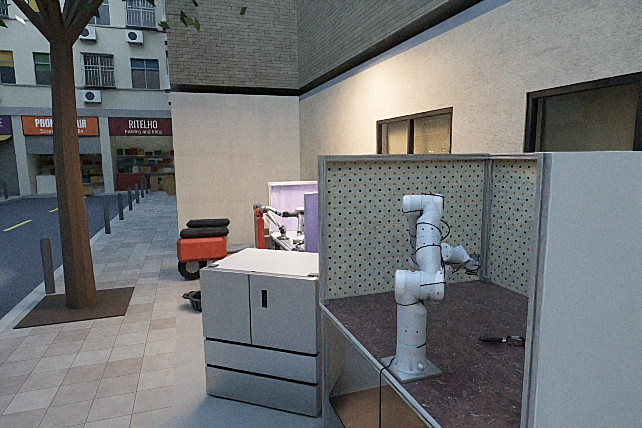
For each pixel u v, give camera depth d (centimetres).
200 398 311.6
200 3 727.4
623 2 214.0
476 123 325.5
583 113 255.8
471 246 296.0
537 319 98.3
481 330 215.3
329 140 651.7
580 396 104.9
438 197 185.3
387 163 265.0
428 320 228.9
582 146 258.1
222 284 295.8
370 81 501.0
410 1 406.5
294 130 812.3
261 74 777.6
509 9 287.0
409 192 273.2
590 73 233.2
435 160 276.6
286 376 288.7
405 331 170.6
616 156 97.9
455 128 350.7
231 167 782.2
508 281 280.1
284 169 816.1
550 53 257.5
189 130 749.2
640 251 105.2
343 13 569.3
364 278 270.5
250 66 769.1
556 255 95.6
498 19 297.3
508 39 289.4
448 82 356.4
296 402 288.9
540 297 97.1
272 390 294.2
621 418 111.6
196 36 732.3
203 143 760.1
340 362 339.1
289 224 551.7
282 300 281.3
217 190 779.4
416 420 247.8
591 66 232.4
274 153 805.4
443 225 285.6
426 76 387.4
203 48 738.7
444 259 200.2
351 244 264.1
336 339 325.2
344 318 233.0
